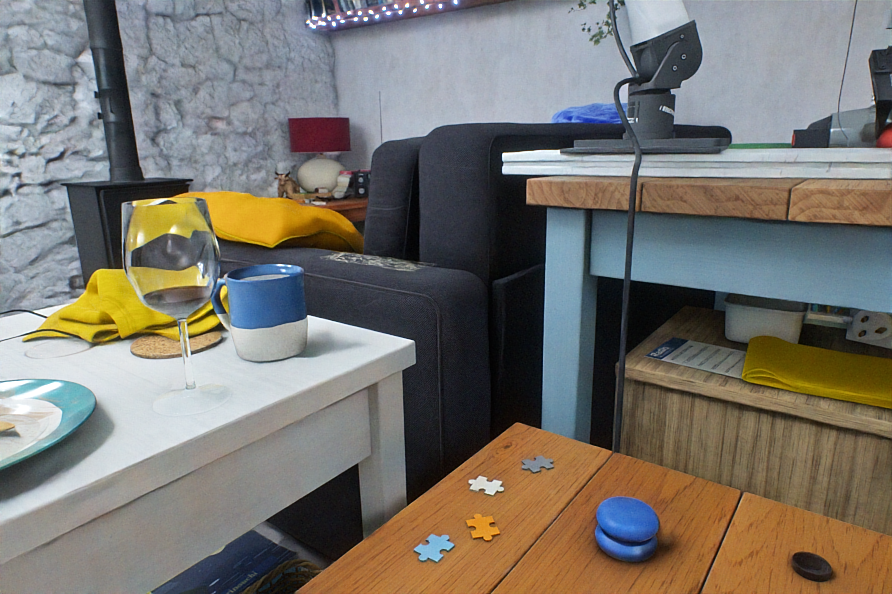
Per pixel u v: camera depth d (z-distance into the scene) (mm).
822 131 1109
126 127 2693
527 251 1023
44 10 2738
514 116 3393
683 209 651
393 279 877
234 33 3507
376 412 687
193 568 919
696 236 681
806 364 790
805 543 535
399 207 1036
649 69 791
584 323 788
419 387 860
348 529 1041
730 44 2669
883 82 849
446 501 606
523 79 3310
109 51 2594
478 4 3318
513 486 630
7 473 433
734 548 530
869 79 2402
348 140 3821
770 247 638
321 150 3688
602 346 1299
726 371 791
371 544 544
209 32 3384
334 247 1228
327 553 1100
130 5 3026
